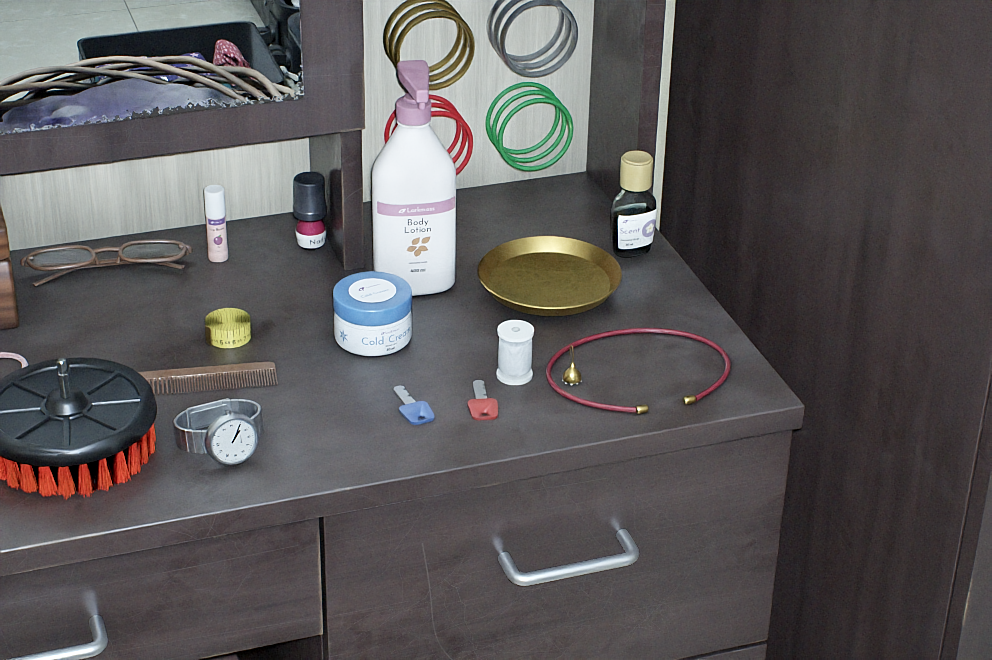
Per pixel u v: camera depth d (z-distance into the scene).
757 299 1.685
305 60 1.508
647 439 1.446
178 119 1.498
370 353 1.522
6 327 1.548
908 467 1.468
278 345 1.538
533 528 1.463
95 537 1.330
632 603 1.536
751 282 1.691
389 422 1.450
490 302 1.601
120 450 1.358
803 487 1.654
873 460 1.522
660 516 1.499
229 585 1.396
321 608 1.435
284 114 1.525
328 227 1.674
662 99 1.828
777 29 1.567
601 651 1.552
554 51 1.673
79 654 1.341
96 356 1.519
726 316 1.589
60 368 1.371
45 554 1.324
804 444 1.639
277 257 1.657
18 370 1.426
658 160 1.862
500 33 1.704
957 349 1.372
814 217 1.555
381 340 1.517
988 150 1.293
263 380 1.495
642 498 1.483
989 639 1.447
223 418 1.382
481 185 1.777
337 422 1.448
